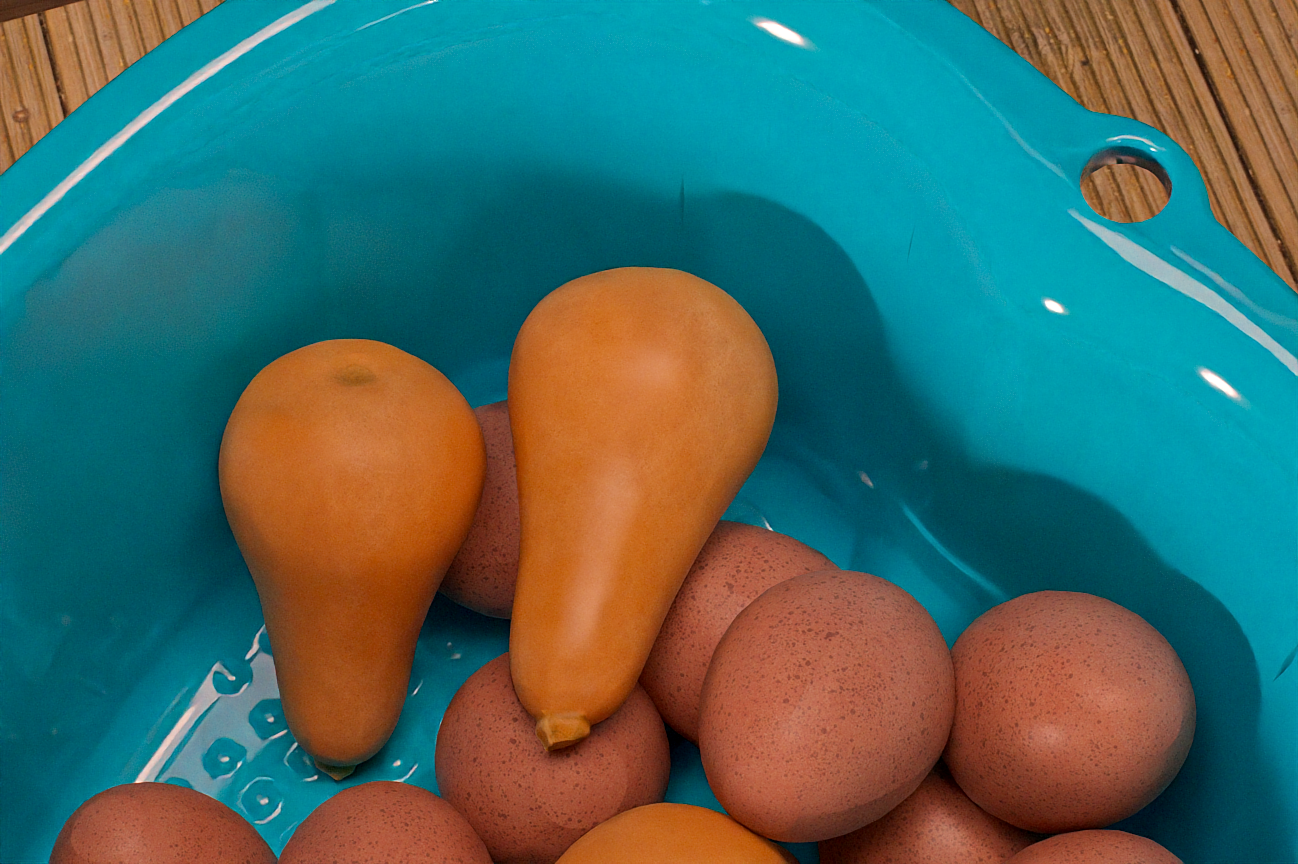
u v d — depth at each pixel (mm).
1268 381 710
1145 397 731
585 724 765
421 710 865
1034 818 761
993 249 738
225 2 759
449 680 869
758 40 766
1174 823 813
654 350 774
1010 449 777
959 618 838
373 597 798
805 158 785
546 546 773
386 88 776
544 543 773
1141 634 752
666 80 787
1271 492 716
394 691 830
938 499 819
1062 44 953
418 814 780
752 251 824
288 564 791
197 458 828
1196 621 767
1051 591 777
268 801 854
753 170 800
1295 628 727
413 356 810
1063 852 747
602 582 766
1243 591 743
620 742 786
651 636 775
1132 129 734
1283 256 919
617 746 785
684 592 799
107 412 787
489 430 838
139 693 859
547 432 780
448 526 792
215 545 856
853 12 753
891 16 750
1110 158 740
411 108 785
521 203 828
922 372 795
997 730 752
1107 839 749
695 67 780
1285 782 745
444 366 874
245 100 756
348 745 834
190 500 836
